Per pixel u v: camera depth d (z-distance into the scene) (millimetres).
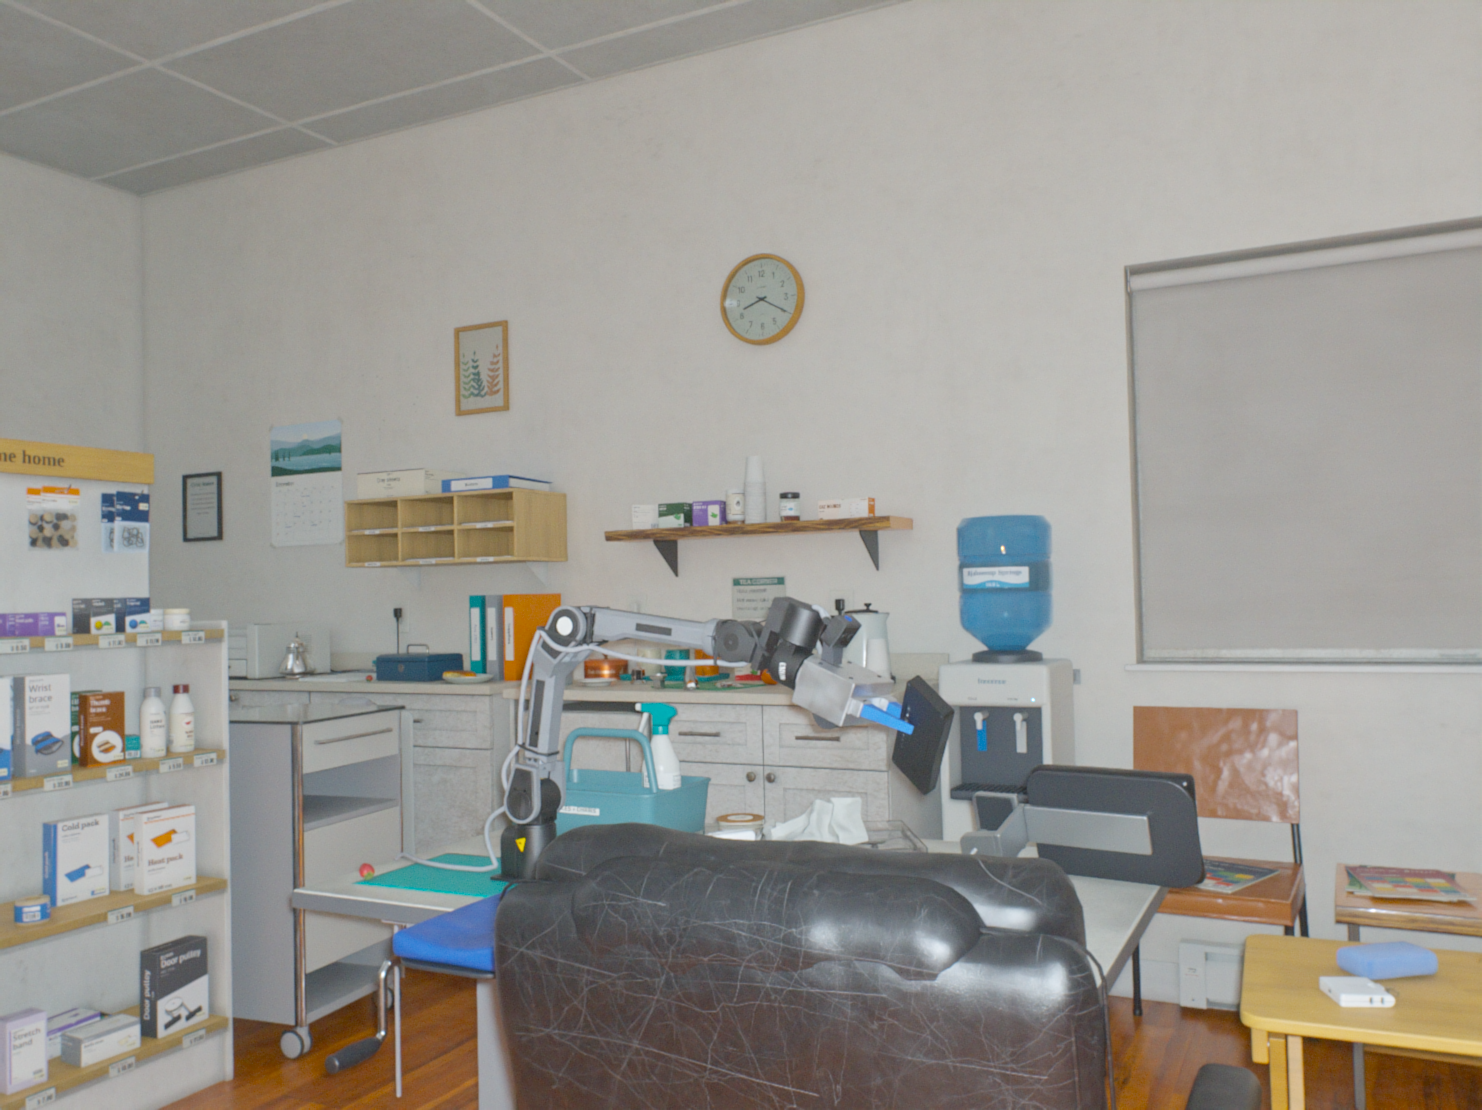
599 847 1053
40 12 3731
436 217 4640
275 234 5034
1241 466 3401
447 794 3987
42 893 2873
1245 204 3327
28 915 2580
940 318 3720
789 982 911
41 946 2866
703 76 4112
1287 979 1571
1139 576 3550
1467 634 3148
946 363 3709
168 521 5312
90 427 5170
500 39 3980
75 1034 2691
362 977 3407
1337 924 3201
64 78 4198
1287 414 3349
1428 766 3110
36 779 2560
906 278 3771
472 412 4526
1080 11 3538
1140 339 3531
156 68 4128
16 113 4483
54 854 2740
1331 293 3303
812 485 3908
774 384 3975
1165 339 3499
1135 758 3288
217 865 2998
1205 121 3377
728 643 1703
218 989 2991
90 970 2975
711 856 997
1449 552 3168
